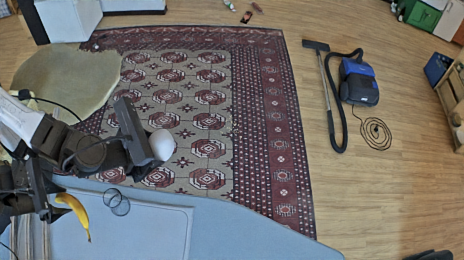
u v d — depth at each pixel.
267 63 2.232
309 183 1.704
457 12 2.326
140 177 0.539
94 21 2.397
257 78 2.139
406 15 2.817
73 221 0.684
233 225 0.707
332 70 2.246
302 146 1.842
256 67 2.202
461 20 2.399
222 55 2.259
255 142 1.848
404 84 2.243
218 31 2.428
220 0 2.729
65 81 2.048
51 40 2.315
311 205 1.628
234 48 2.311
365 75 1.945
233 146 1.827
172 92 2.042
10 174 0.470
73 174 1.676
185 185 1.680
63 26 2.162
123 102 0.463
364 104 1.994
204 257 0.660
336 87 2.144
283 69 2.205
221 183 1.695
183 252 0.664
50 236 0.652
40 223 0.668
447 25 2.600
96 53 2.268
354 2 2.976
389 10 3.024
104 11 2.539
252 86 2.094
